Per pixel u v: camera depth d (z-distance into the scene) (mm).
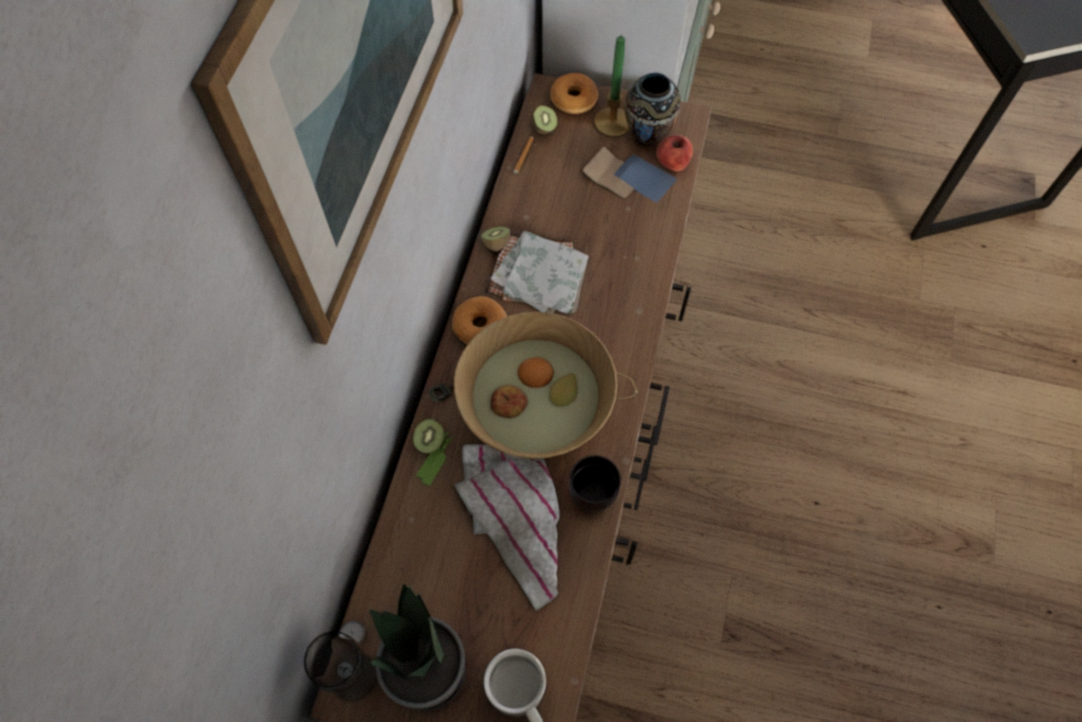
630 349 1674
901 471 2408
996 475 2402
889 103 3001
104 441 716
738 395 2513
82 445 688
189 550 905
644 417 2483
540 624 1446
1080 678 2166
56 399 645
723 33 3151
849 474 2405
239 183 834
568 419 1556
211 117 754
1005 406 2494
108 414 713
